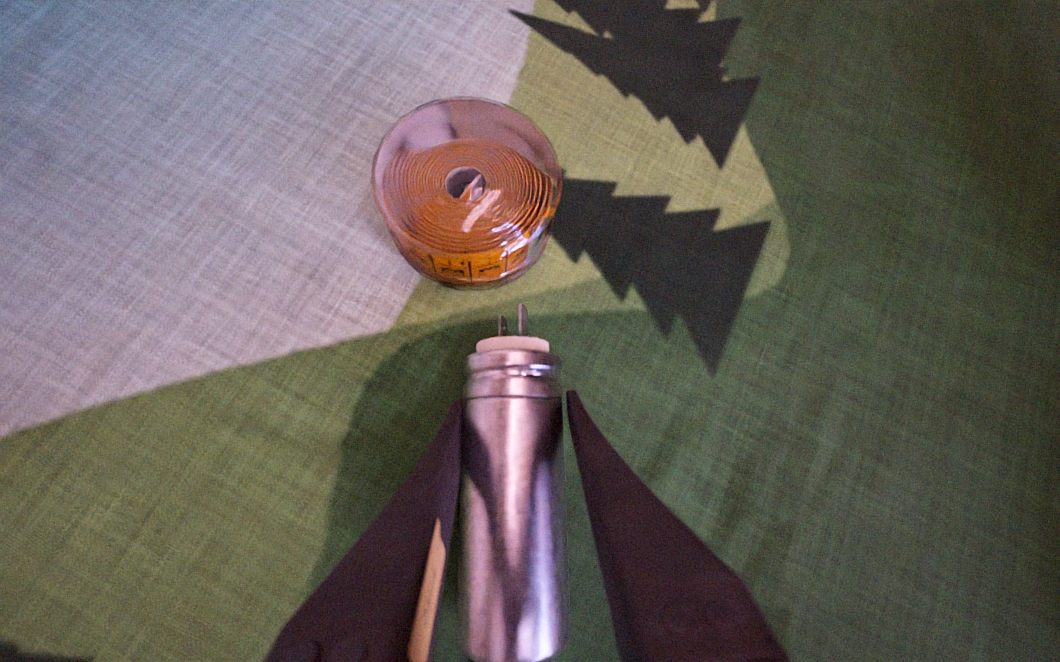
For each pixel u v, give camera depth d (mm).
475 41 195
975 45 225
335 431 147
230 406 145
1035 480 166
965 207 197
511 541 114
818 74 209
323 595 70
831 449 161
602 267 172
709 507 152
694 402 161
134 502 135
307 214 166
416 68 188
